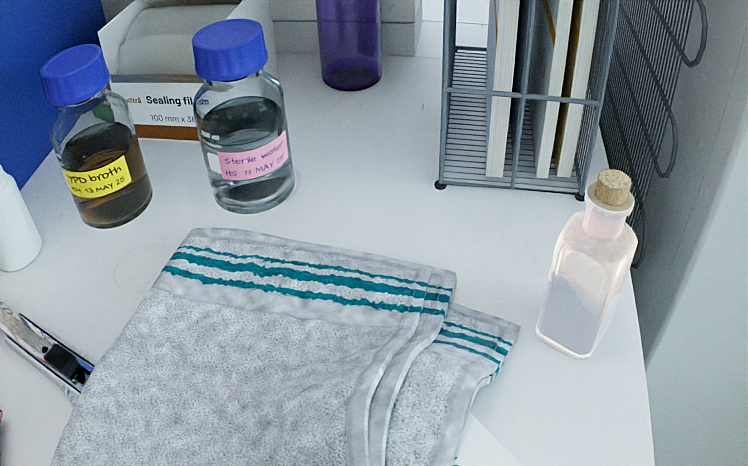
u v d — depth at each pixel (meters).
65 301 0.430
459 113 0.588
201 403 0.350
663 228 0.579
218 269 0.428
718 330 0.541
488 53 0.587
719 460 0.718
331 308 0.401
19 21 0.488
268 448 0.314
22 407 0.361
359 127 0.575
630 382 0.367
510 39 0.421
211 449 0.327
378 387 0.315
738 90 0.395
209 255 0.437
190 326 0.392
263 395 0.347
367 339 0.374
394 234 0.471
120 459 0.316
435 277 0.431
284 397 0.333
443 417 0.306
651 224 0.621
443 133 0.473
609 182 0.310
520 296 0.423
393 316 0.392
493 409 0.361
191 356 0.375
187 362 0.371
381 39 0.665
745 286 0.496
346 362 0.351
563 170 0.501
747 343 0.548
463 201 0.496
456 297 0.425
